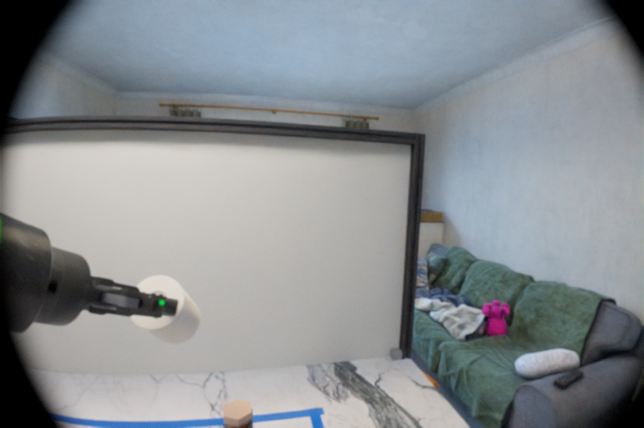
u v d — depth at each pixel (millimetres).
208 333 789
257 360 830
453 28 1813
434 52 2193
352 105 3800
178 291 390
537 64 2032
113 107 3239
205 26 1860
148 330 361
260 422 632
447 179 3257
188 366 786
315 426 629
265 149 768
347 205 837
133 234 716
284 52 2299
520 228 2254
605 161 1578
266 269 805
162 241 735
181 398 685
